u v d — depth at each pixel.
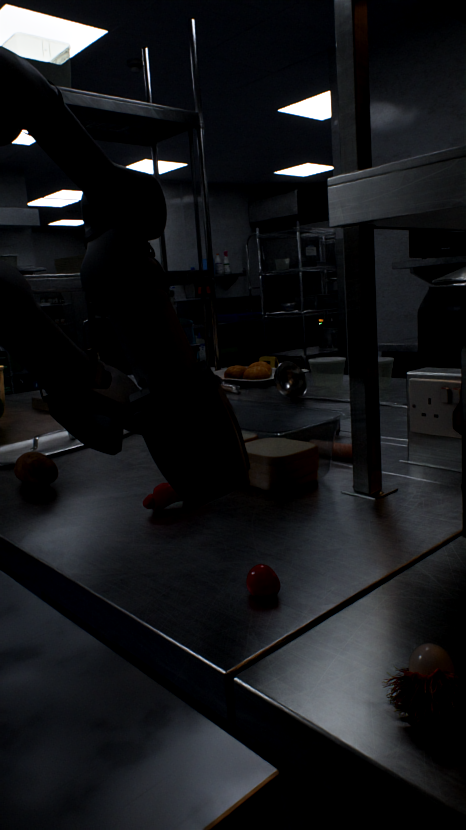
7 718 0.413
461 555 0.650
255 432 1.144
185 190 7.543
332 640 0.509
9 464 1.147
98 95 1.926
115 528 0.798
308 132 5.618
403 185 0.725
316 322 8.163
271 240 8.502
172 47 3.516
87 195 0.589
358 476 0.859
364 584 0.601
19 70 0.431
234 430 0.566
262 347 8.250
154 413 0.580
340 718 0.416
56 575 0.686
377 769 0.373
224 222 8.000
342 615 0.547
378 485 0.861
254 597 0.591
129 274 0.595
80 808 0.335
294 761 0.430
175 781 0.349
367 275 0.806
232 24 3.275
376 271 3.729
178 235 7.525
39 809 0.336
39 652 0.490
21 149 5.509
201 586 0.621
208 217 2.267
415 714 0.398
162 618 0.563
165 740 0.382
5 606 0.571
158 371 0.585
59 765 0.368
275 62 3.858
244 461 0.575
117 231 0.605
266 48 3.628
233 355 7.455
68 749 0.380
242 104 4.655
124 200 0.592
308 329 8.129
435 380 0.926
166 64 3.766
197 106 2.200
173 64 3.774
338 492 0.878
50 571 0.697
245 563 0.667
